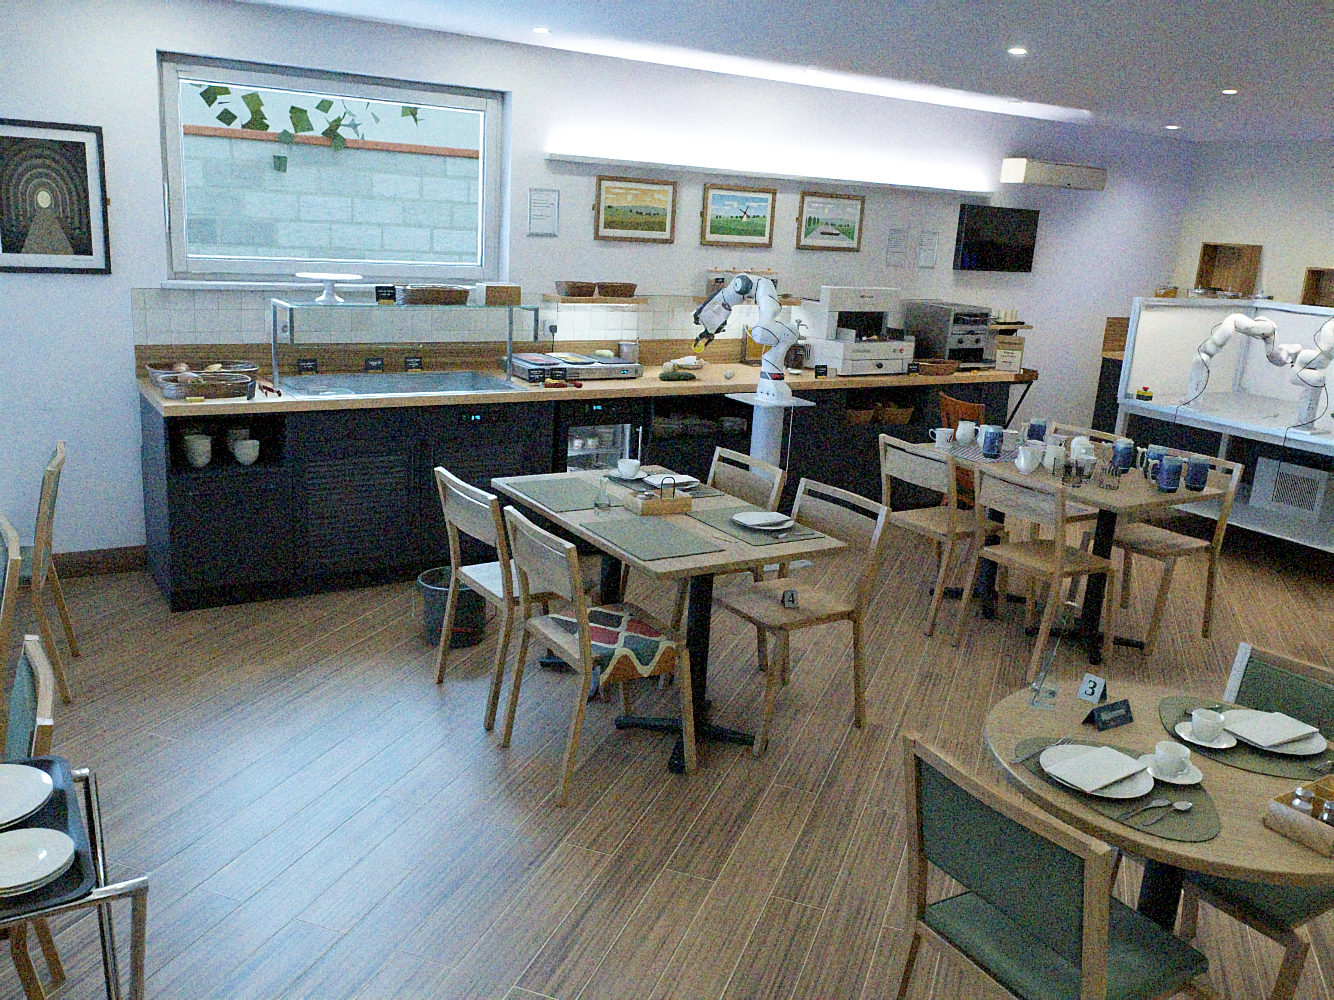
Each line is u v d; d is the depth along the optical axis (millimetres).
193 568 4673
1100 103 6554
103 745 3590
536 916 2870
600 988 2622
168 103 4882
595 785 3536
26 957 2055
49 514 3920
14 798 1757
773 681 3732
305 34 5024
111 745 3593
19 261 4639
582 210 5970
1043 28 4265
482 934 2787
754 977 2693
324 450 4849
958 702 4326
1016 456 5248
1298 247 8036
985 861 2045
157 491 4757
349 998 2538
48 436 4867
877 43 4874
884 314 6760
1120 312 8628
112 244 4817
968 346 7135
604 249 6099
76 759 3494
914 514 5254
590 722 3964
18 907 1496
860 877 3131
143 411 4900
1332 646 5198
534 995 2585
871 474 6667
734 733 3852
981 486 4715
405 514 5129
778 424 5732
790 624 3765
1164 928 2347
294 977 2594
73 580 5020
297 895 2894
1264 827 2045
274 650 4405
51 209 4654
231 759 3554
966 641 4969
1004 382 7101
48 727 1975
